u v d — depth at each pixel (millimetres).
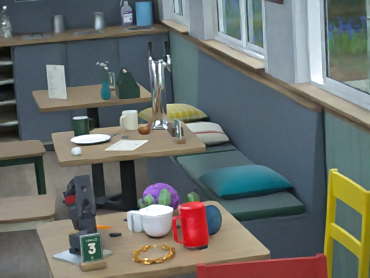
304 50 5309
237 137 6419
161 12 9031
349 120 4637
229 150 6295
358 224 4673
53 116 8669
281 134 5520
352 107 4621
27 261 5977
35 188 7577
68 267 3470
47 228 3919
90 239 3424
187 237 3556
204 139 6363
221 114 6815
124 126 5562
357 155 4590
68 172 7984
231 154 6173
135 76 8742
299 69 5322
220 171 5378
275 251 5053
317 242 5087
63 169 8089
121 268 3424
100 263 3429
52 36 8671
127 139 5362
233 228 3764
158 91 5454
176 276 5565
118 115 8775
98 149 5178
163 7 8877
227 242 3613
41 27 9074
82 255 3423
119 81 6715
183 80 8346
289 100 5376
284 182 5247
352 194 3822
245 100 6223
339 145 4809
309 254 5090
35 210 5286
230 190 5176
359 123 4377
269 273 3051
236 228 3762
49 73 6713
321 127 4983
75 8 9101
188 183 5985
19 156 6571
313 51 5283
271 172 5307
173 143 5200
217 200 5231
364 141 4488
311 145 5043
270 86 5650
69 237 3552
